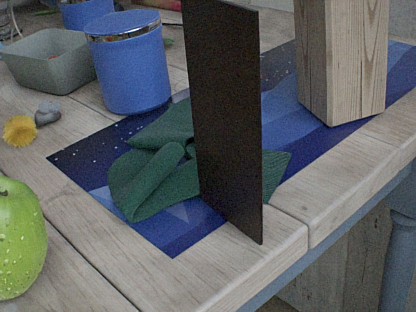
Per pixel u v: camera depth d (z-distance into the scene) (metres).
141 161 0.463
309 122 0.491
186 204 0.404
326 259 1.067
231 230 0.372
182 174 0.418
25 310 0.324
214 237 0.368
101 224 0.396
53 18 0.997
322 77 0.455
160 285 0.333
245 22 0.267
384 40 0.442
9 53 0.631
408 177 0.658
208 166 0.370
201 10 0.296
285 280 0.506
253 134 0.305
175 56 0.696
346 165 0.424
